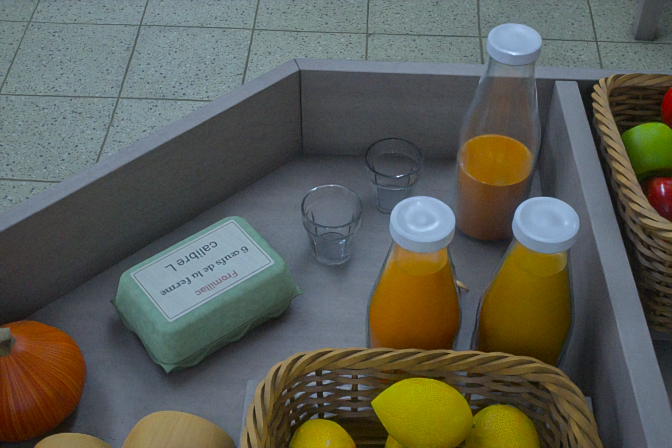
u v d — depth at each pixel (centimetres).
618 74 109.9
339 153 121.9
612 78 109.0
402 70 112.6
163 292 97.9
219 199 116.1
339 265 109.8
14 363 90.3
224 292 98.0
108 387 98.8
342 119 117.9
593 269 88.3
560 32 261.9
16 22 264.9
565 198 102.6
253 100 110.3
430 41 259.2
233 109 108.8
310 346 102.2
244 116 110.8
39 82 247.5
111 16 266.8
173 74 249.7
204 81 247.8
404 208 80.8
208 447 83.7
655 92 110.8
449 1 271.6
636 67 251.7
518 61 95.0
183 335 95.9
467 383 81.4
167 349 96.0
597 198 93.1
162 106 241.2
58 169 226.0
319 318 104.7
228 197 117.0
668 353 93.5
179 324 95.4
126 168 102.5
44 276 103.2
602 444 82.2
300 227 113.7
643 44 258.3
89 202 101.6
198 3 271.0
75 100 242.7
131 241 109.5
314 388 81.5
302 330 103.6
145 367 100.4
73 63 252.8
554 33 261.6
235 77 248.9
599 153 104.8
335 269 109.4
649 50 256.5
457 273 109.0
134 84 247.0
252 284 98.9
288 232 113.2
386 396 74.8
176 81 247.8
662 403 72.3
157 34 261.2
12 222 96.4
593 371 86.6
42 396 90.8
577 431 75.2
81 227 102.9
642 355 76.3
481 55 255.1
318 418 84.0
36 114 239.1
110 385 98.9
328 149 121.5
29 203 98.1
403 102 115.5
